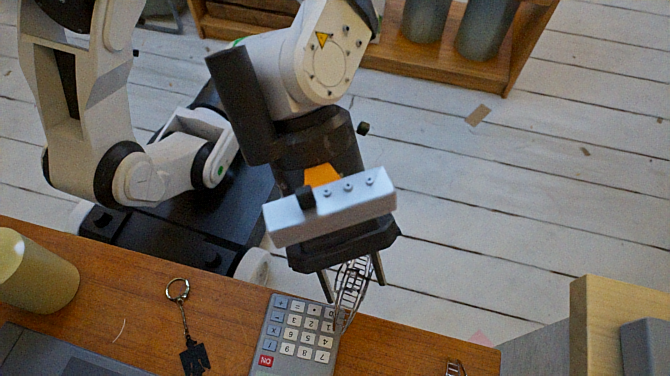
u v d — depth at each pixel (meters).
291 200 0.284
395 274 1.324
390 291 1.299
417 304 1.280
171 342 0.527
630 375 0.348
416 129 1.593
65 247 0.587
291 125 0.360
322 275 0.447
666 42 1.818
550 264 1.340
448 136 1.577
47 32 0.727
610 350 0.372
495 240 1.379
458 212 1.428
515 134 1.582
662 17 1.894
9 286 0.454
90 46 0.655
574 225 1.405
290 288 1.303
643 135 1.581
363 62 1.719
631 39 1.826
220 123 1.188
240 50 0.318
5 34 1.840
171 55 1.778
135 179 0.816
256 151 0.347
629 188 1.472
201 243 1.148
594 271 1.329
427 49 1.669
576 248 1.366
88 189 0.787
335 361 0.508
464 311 1.270
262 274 1.275
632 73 1.731
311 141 0.354
